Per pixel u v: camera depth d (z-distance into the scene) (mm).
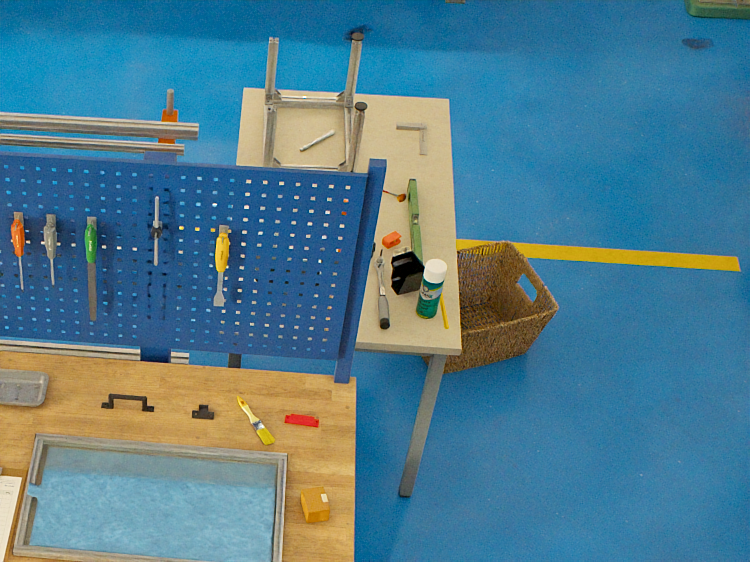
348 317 3526
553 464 4691
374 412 4853
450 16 6324
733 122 5804
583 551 4466
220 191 3243
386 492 4633
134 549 3378
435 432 4790
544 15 6312
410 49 6174
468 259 5021
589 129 5796
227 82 6053
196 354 5045
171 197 3275
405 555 4472
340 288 3434
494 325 4756
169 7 6418
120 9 6417
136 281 3500
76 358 3798
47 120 3559
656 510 4561
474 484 4645
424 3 6392
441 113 4688
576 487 4628
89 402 3697
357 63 4565
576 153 5702
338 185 3188
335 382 3718
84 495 3484
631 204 5499
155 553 3370
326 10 6375
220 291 3450
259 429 3613
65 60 6180
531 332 4876
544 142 5750
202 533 3404
